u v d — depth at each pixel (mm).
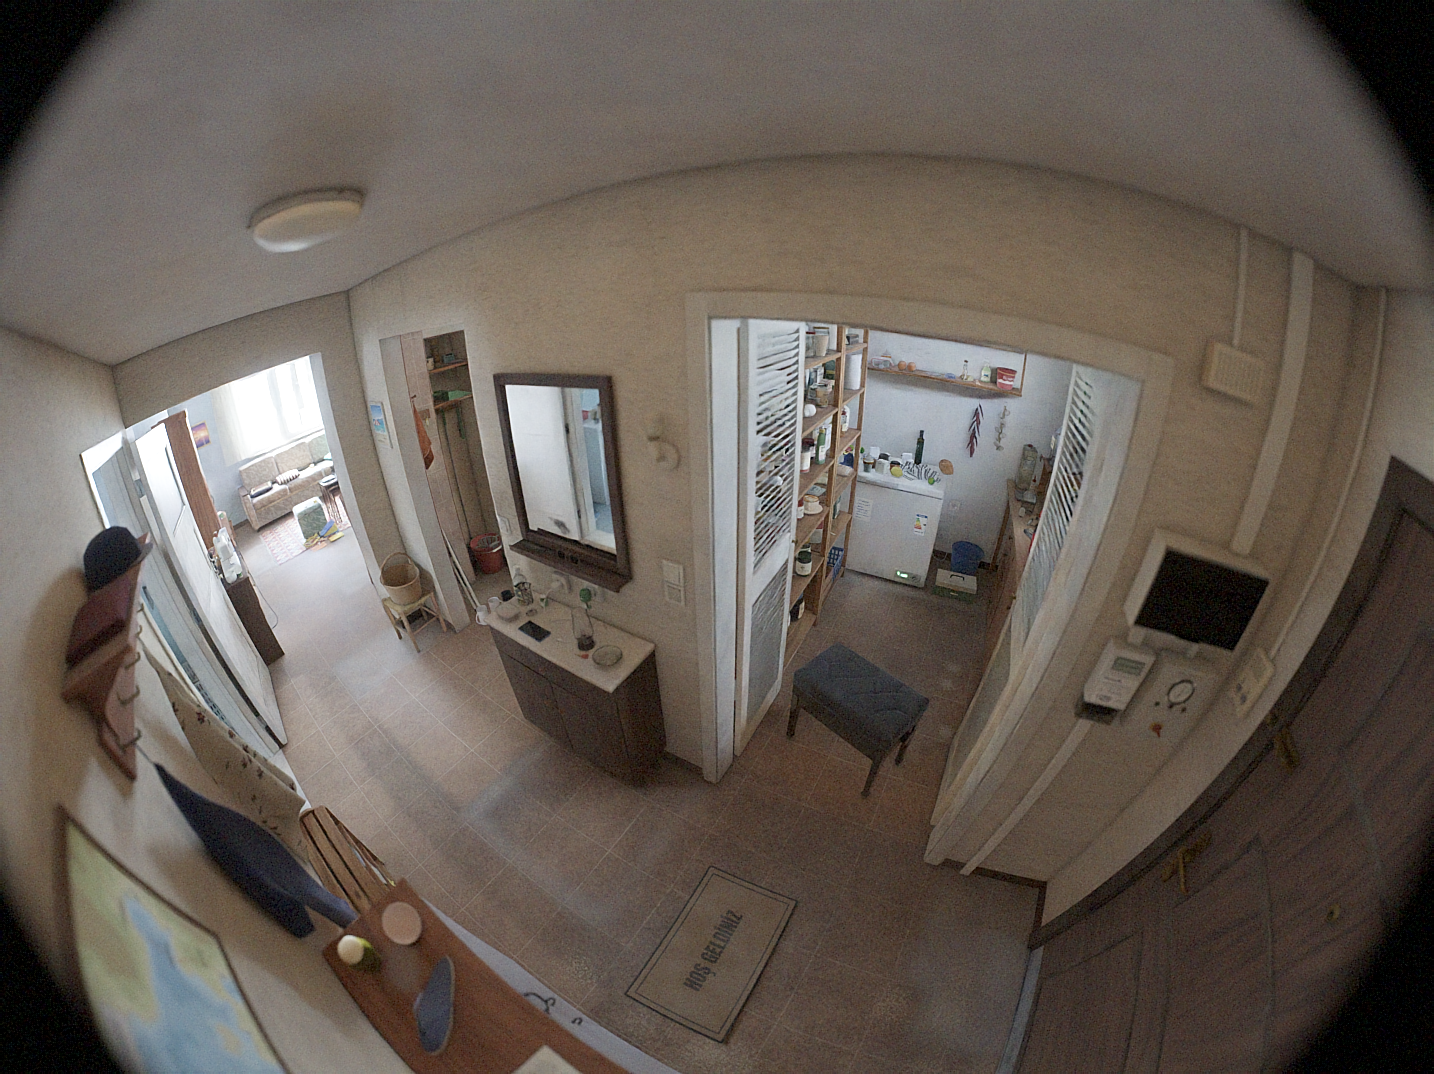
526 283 1434
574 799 2034
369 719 2329
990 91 392
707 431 1320
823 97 532
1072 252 674
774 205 957
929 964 1218
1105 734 1025
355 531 2909
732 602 1735
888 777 2093
